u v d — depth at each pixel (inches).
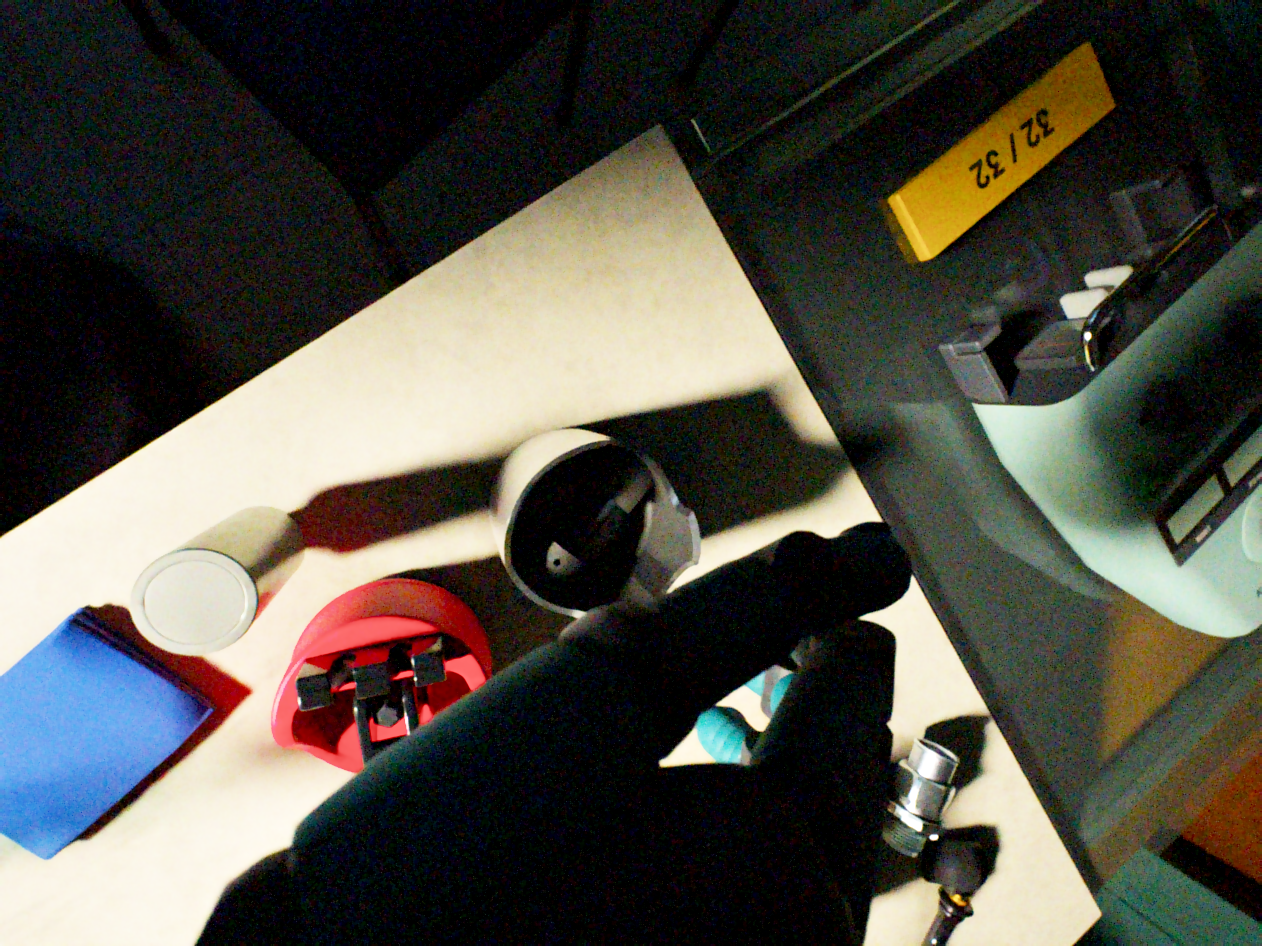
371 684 8.05
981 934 15.28
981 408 12.48
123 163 37.11
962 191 12.11
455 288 10.03
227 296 39.45
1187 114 24.46
